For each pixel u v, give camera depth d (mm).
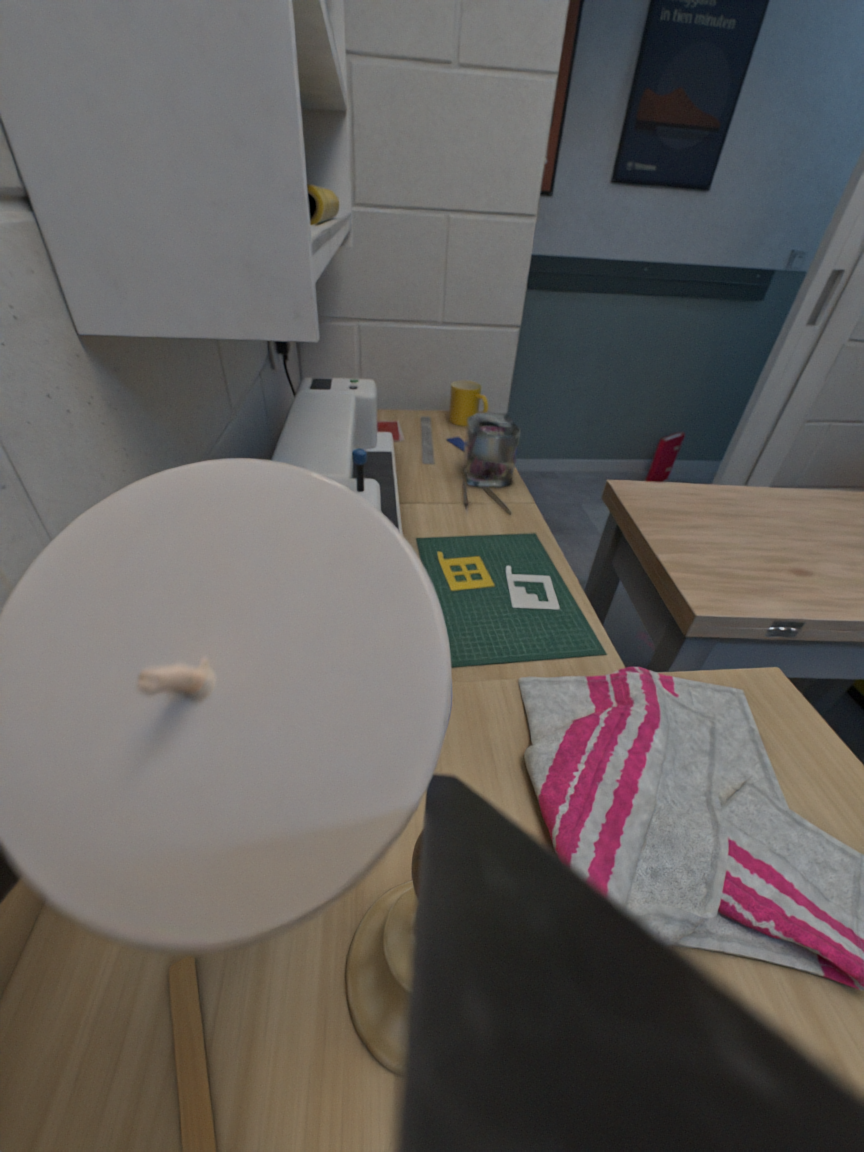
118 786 67
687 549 860
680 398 2672
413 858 165
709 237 2206
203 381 568
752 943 262
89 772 67
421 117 1027
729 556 850
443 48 967
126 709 69
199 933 63
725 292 2343
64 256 297
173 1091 210
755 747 363
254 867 64
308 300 325
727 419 2780
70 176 274
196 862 65
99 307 315
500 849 50
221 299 319
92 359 342
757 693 408
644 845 281
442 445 1172
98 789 67
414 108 1018
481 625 672
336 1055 222
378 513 78
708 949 260
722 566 824
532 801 323
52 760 68
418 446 1159
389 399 1389
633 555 1013
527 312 2324
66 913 65
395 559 75
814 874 289
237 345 714
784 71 1881
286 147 276
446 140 1054
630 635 1773
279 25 247
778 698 405
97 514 79
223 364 649
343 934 258
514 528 885
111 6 237
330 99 811
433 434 1225
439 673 71
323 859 65
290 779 67
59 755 68
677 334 2458
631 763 319
